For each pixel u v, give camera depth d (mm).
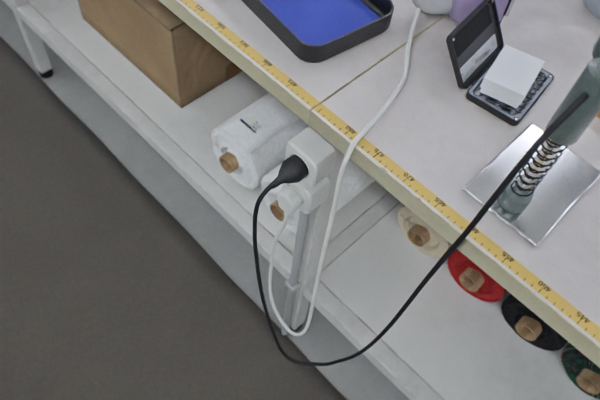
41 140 1822
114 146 1836
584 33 910
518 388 1205
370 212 1414
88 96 1939
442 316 1280
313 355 1518
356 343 1253
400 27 887
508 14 872
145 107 1542
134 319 1530
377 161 744
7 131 1831
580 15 933
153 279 1595
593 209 727
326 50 814
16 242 1626
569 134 581
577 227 711
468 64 816
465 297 1309
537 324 1185
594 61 535
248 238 1376
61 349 1475
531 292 659
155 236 1667
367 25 832
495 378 1213
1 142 1807
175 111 1542
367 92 808
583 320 644
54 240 1638
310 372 1488
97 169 1777
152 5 1366
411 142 765
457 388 1196
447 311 1287
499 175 737
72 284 1571
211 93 1586
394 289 1307
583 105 549
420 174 738
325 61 835
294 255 1164
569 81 849
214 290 1590
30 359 1456
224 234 1693
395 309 1281
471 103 811
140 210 1710
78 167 1777
